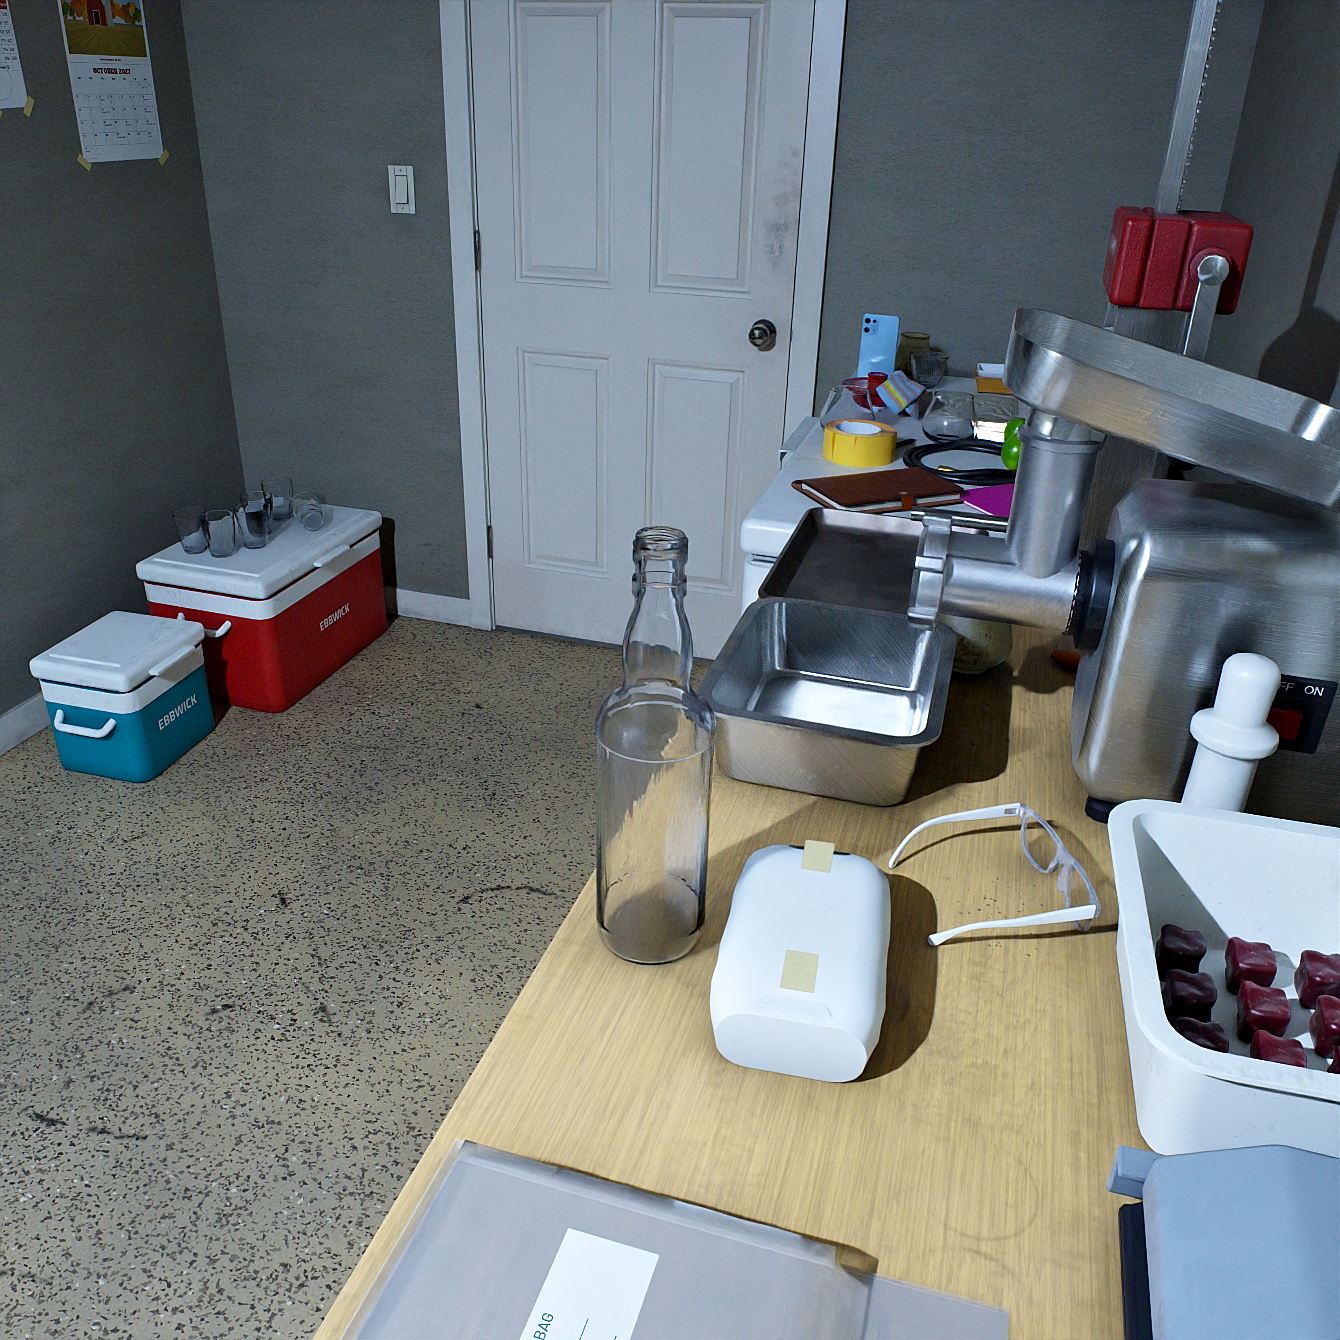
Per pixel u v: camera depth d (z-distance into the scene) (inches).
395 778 101.23
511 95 103.79
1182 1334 17.59
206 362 121.84
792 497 67.67
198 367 120.74
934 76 92.82
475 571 126.65
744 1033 25.60
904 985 28.66
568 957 29.28
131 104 105.24
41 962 78.41
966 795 36.71
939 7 90.53
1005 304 98.90
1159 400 29.03
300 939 81.60
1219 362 81.82
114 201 105.45
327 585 115.01
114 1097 68.05
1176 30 86.37
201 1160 64.24
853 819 35.31
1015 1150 24.12
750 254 104.01
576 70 101.09
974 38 90.76
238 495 130.94
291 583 109.10
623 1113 24.78
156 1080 69.38
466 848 92.15
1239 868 29.04
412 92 106.20
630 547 120.32
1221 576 30.65
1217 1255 18.50
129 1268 57.97
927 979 28.88
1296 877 28.73
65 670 95.09
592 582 123.55
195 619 108.52
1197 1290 18.12
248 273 119.69
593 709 113.67
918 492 66.59
